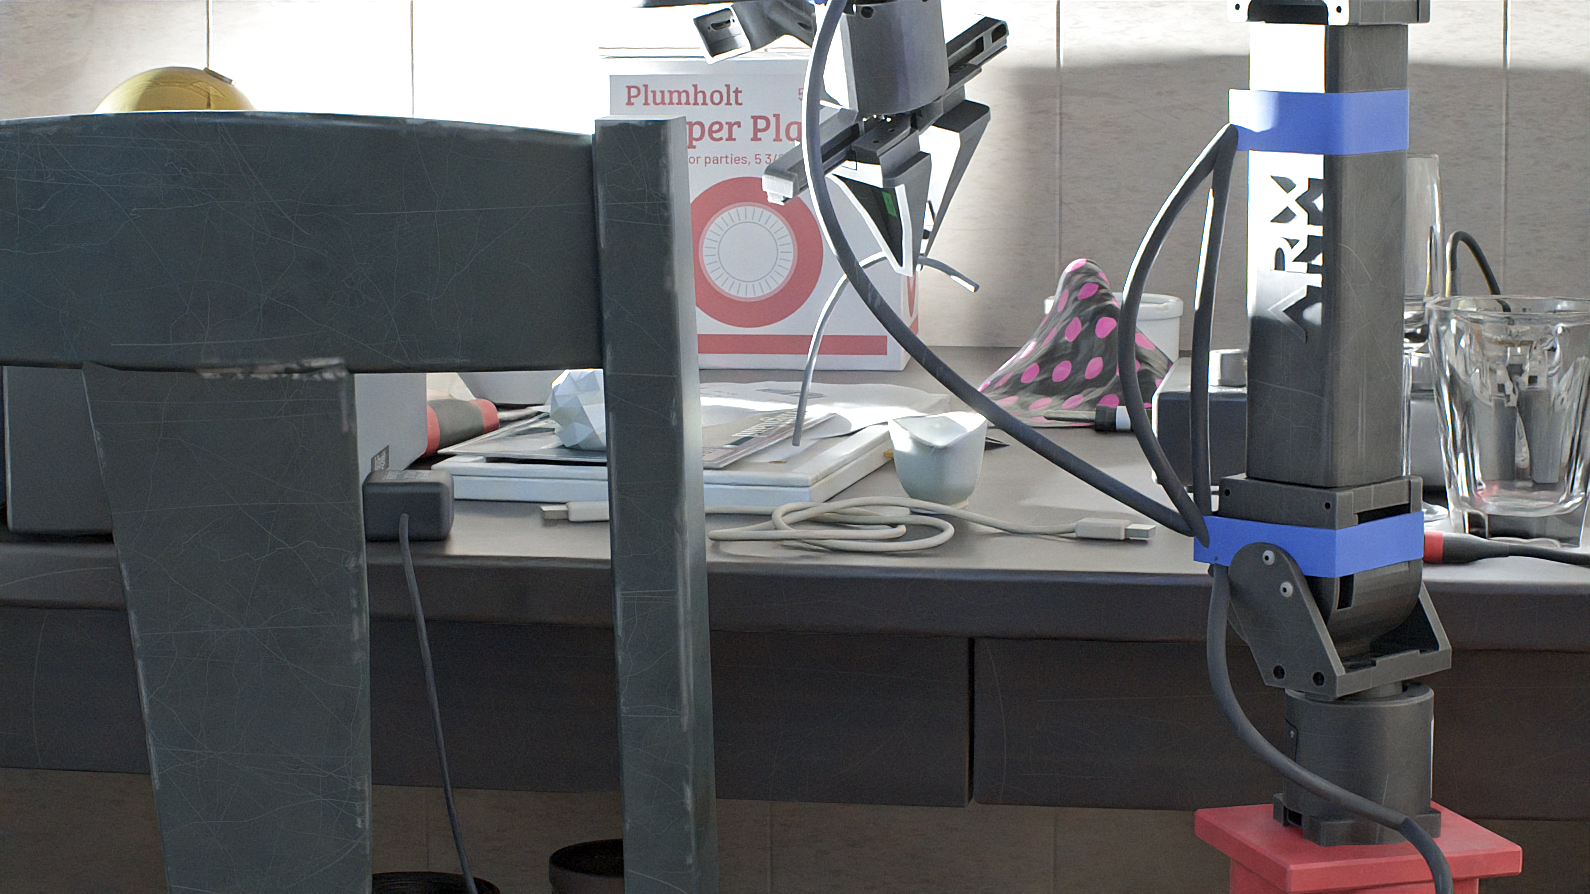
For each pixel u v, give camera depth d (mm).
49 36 2658
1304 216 1473
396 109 2621
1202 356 1497
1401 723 1485
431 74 2613
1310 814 1497
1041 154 2547
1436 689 1673
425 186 1456
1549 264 2498
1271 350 1493
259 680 1539
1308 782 1452
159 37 2643
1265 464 1501
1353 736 1484
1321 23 1489
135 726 1785
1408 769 1490
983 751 1713
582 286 1478
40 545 1722
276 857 1561
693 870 1533
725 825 2650
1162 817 2595
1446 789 1678
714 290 2408
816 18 1695
